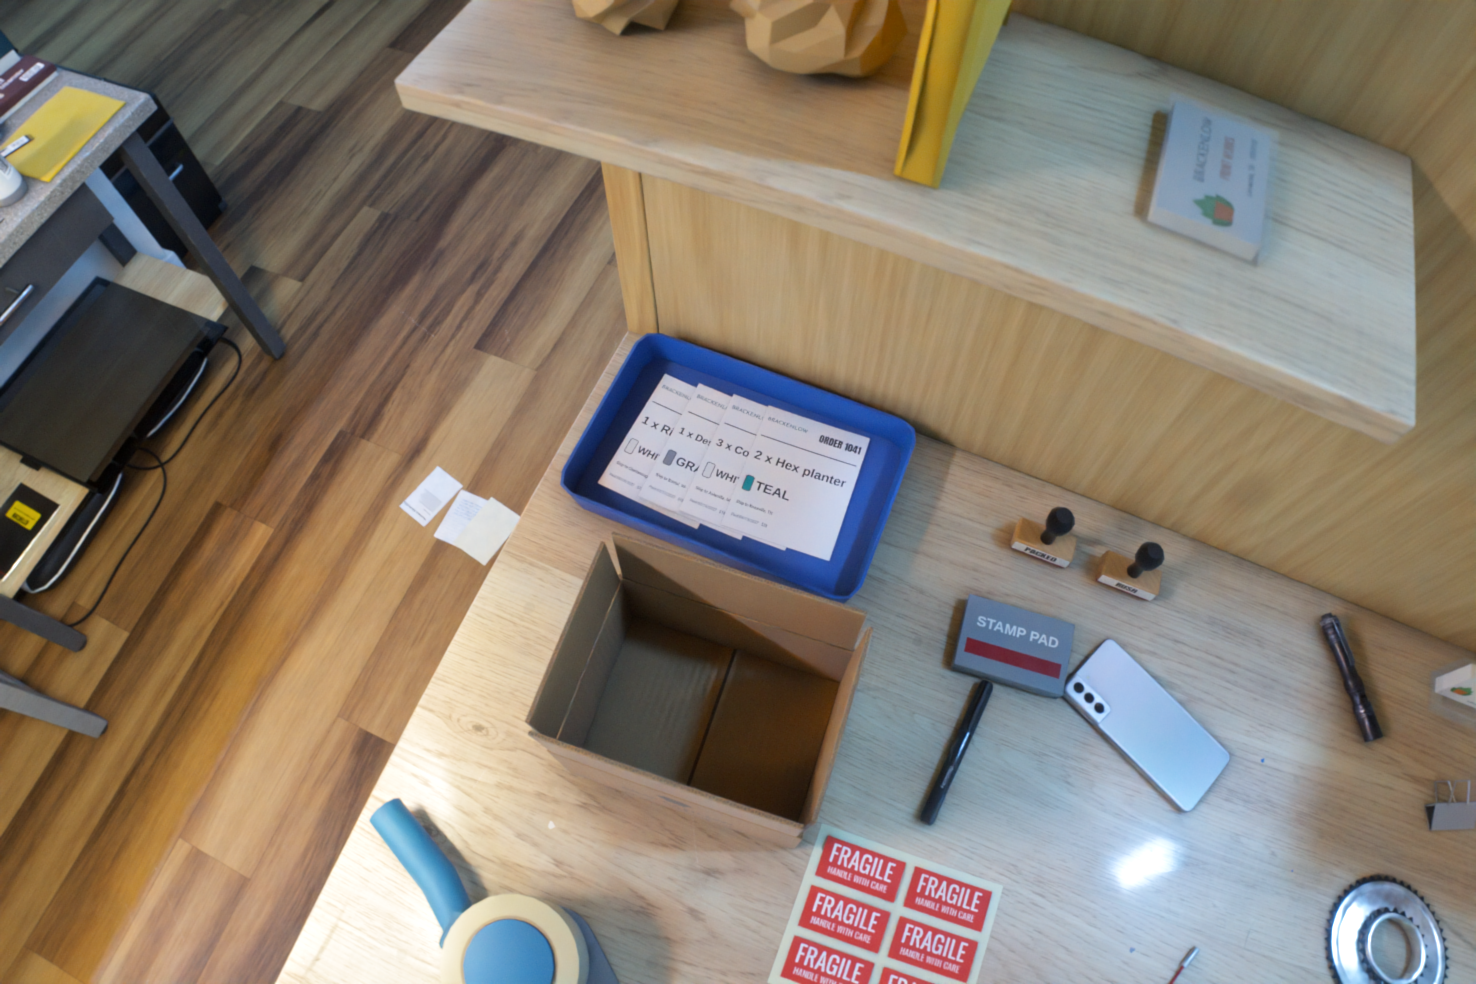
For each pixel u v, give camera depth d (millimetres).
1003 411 796
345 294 2043
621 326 2024
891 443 870
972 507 847
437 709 744
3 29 2484
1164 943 683
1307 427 649
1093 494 851
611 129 407
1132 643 795
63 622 1665
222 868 1486
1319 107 436
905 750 747
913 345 766
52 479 1563
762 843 710
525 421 1908
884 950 677
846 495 841
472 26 441
